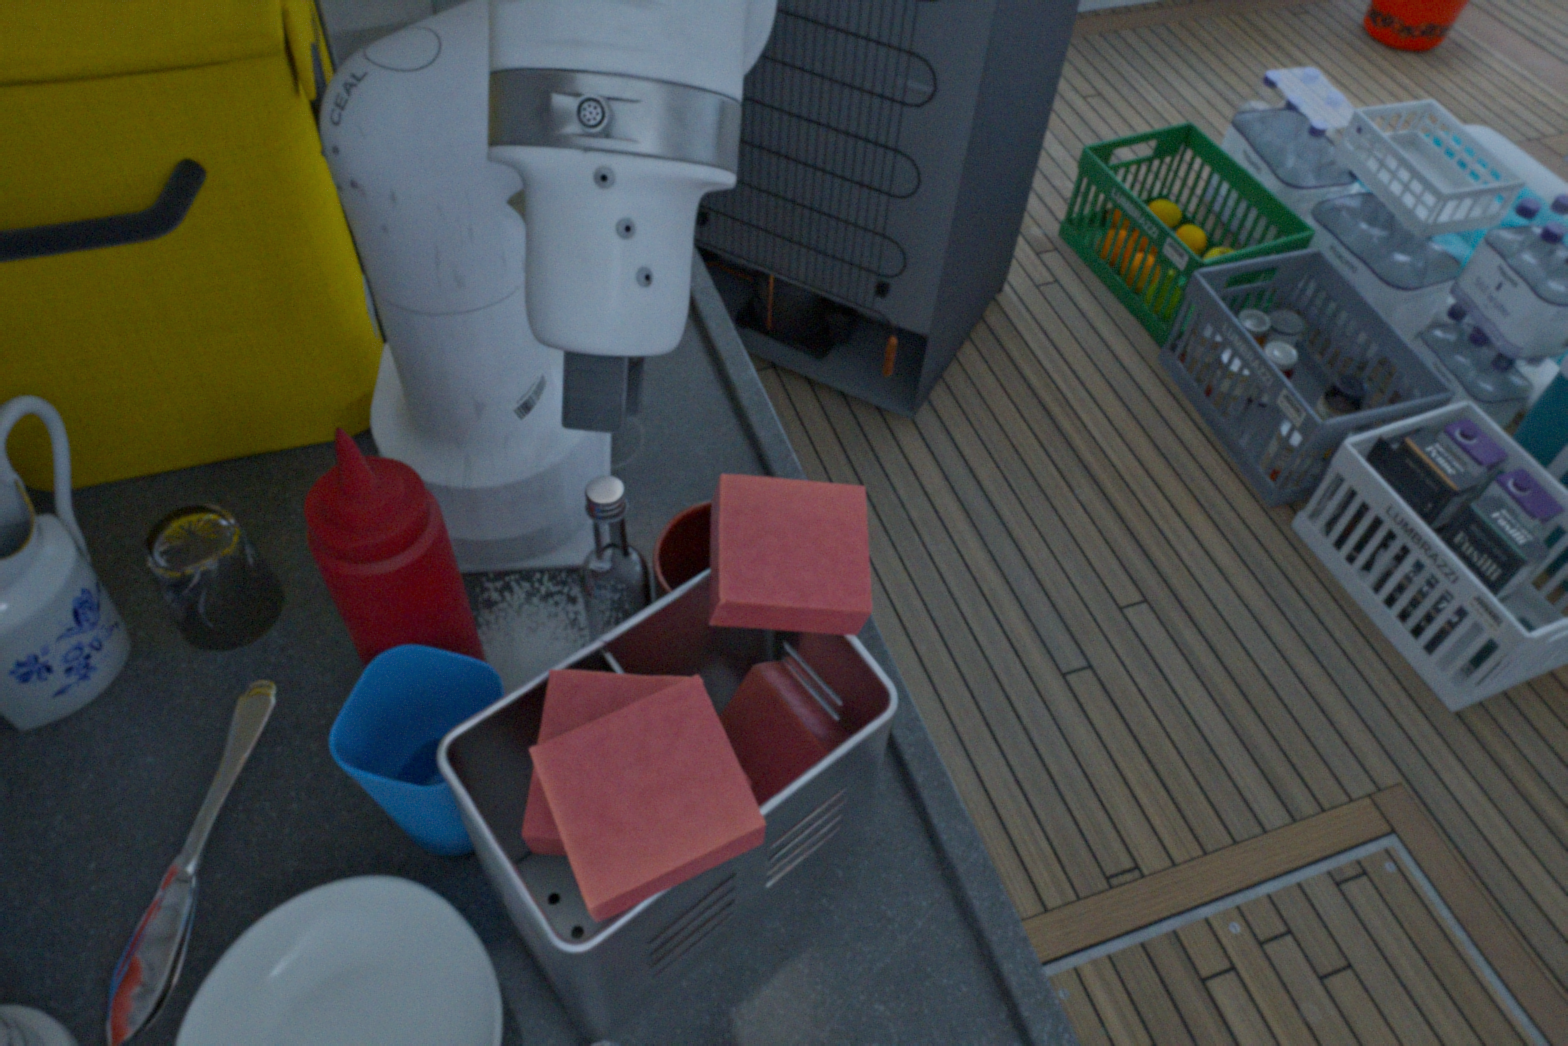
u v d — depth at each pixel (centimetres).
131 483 67.6
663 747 39.2
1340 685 171.7
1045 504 192.0
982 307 213.9
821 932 52.7
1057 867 151.5
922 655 171.5
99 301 58.1
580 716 42.4
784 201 175.7
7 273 55.4
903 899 53.8
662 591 56.1
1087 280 230.4
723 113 32.8
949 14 144.5
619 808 38.1
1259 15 305.2
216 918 51.8
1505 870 154.1
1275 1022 140.1
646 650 48.6
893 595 178.4
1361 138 199.7
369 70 45.5
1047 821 155.6
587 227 31.7
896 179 165.6
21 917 51.4
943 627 175.0
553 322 32.8
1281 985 143.0
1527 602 181.7
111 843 53.8
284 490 67.9
